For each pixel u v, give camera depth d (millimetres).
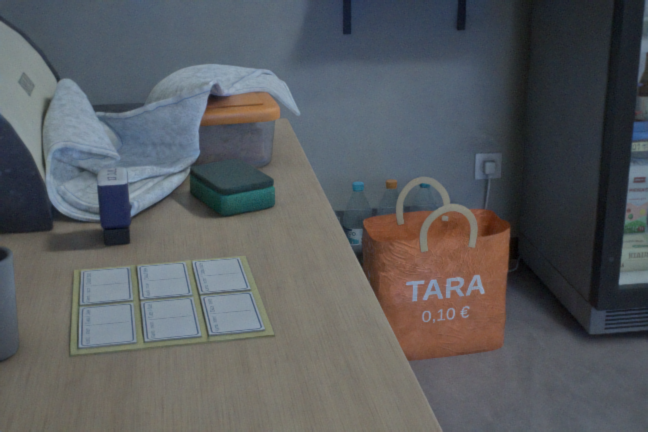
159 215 1041
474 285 2643
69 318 814
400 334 2644
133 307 824
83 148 1050
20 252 949
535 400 2474
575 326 2853
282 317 812
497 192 3239
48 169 1027
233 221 1022
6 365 740
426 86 3090
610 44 2509
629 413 2413
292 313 818
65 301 844
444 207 2534
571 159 2786
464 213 2555
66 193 1044
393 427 656
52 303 841
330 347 762
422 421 662
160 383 713
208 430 655
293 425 659
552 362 2656
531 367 2631
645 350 2714
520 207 3224
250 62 2986
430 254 2583
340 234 985
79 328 789
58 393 701
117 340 769
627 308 2687
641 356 2682
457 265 2610
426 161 3169
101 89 2946
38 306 836
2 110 991
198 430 655
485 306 2671
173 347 764
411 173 3174
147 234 990
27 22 2855
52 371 731
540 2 2945
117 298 841
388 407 679
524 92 3143
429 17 3022
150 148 1181
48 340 777
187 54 2951
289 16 2959
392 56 3043
